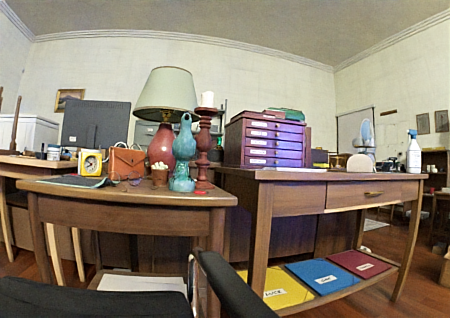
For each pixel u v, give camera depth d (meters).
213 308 0.465
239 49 4.045
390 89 3.118
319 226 1.231
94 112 1.240
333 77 4.690
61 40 3.020
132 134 3.455
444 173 1.887
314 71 4.531
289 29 3.366
